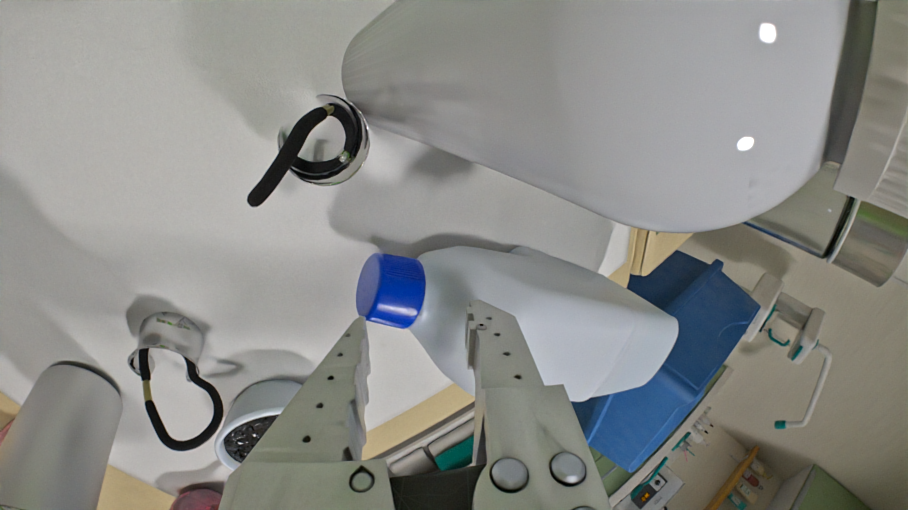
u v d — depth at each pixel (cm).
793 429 91.0
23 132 8.1
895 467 41.6
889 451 45.4
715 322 57.1
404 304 14.7
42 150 9.0
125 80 10.2
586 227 30.6
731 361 122.2
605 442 72.1
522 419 5.2
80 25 7.9
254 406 17.8
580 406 78.7
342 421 6.2
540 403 5.5
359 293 16.2
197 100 12.4
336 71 15.0
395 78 7.9
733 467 115.9
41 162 9.2
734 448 123.7
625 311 17.7
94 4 7.9
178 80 11.5
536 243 27.9
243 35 12.1
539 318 14.0
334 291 20.6
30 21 6.4
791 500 74.8
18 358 10.8
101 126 10.4
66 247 11.2
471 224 23.5
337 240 19.2
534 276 16.3
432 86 6.2
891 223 7.5
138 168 12.1
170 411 18.1
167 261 14.6
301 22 13.1
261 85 13.6
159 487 20.1
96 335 13.6
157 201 13.2
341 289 20.8
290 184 16.4
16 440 7.2
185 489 21.7
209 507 19.8
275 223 16.9
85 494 8.6
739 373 118.7
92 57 8.9
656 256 44.0
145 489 19.6
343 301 21.3
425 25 5.7
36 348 11.5
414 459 140.6
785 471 95.3
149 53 10.3
